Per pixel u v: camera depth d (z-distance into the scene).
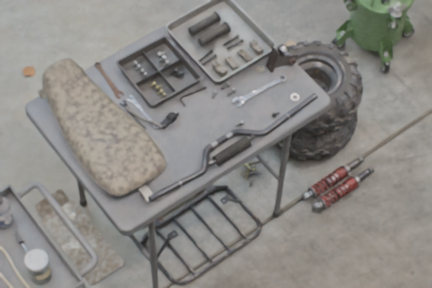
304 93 3.666
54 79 3.513
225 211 4.256
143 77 3.684
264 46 3.770
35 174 4.327
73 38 4.707
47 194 3.382
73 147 3.458
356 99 4.136
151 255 3.757
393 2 4.378
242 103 3.629
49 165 4.352
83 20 4.763
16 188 4.289
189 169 3.492
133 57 3.714
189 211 4.252
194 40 3.777
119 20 4.767
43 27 4.738
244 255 4.152
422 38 4.753
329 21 4.791
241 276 4.103
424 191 4.324
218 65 3.688
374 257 4.157
